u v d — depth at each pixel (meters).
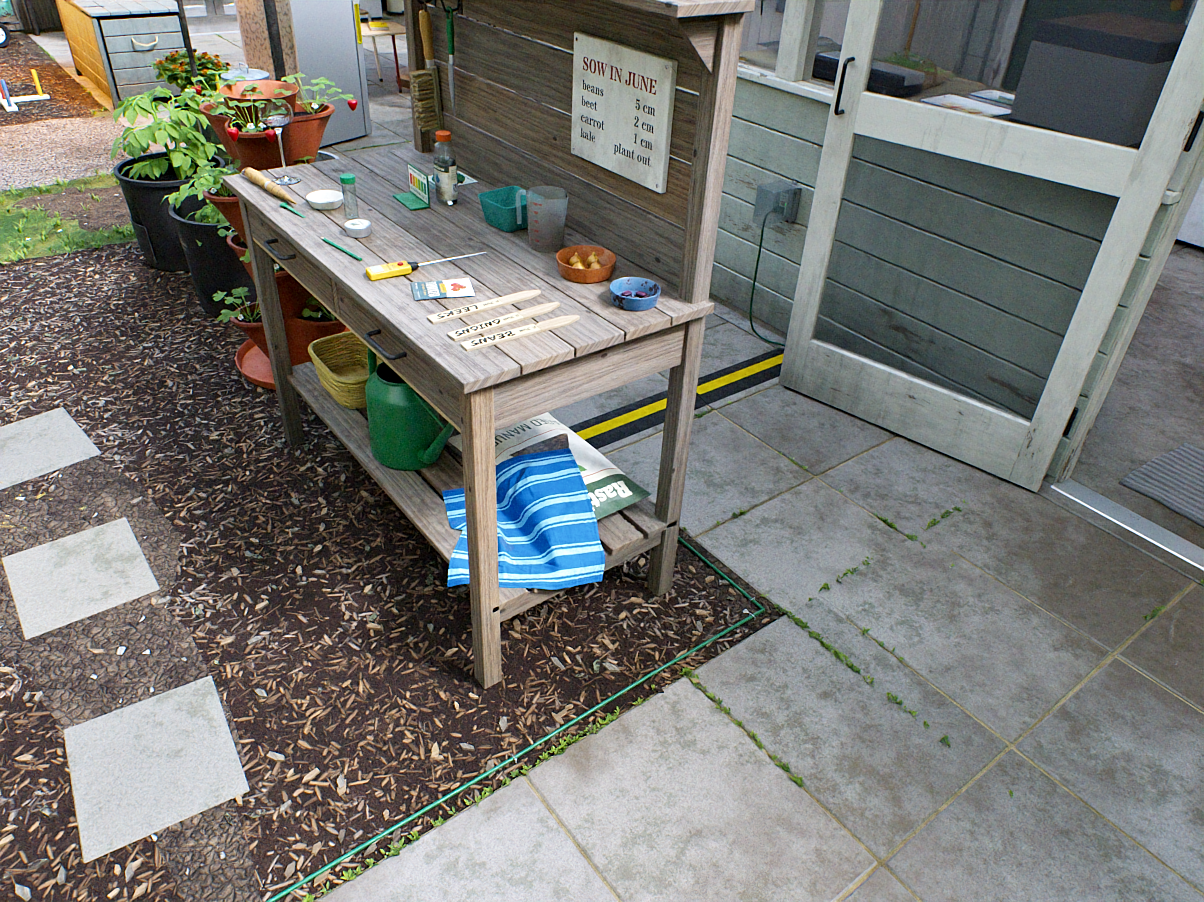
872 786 1.768
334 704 1.872
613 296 1.682
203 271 3.151
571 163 1.925
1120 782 1.804
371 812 1.672
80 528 2.288
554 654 2.014
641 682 1.959
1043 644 2.109
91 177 4.380
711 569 2.273
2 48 6.613
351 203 2.080
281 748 1.778
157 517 2.337
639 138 1.696
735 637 2.083
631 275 1.816
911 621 2.152
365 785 1.718
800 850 1.649
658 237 1.771
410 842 1.631
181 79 4.333
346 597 2.131
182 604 2.087
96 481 2.450
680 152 1.641
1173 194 2.117
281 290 2.715
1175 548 2.422
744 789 1.749
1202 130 2.039
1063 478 2.641
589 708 1.895
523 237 1.957
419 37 2.261
